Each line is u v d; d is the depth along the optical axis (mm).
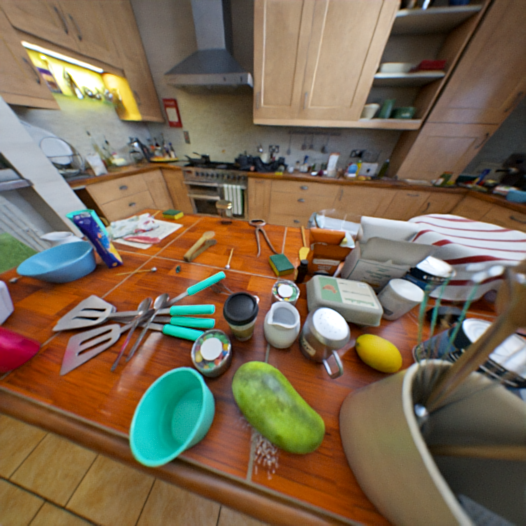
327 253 395
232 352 293
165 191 2089
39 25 1024
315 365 281
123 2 1437
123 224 649
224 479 184
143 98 1761
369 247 340
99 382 251
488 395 143
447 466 180
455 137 1409
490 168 1583
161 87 1872
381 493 148
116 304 365
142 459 136
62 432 210
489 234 443
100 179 1348
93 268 451
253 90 1560
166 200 2140
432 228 448
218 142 2120
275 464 194
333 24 1182
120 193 1540
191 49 1625
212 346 256
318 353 257
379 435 146
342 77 1338
